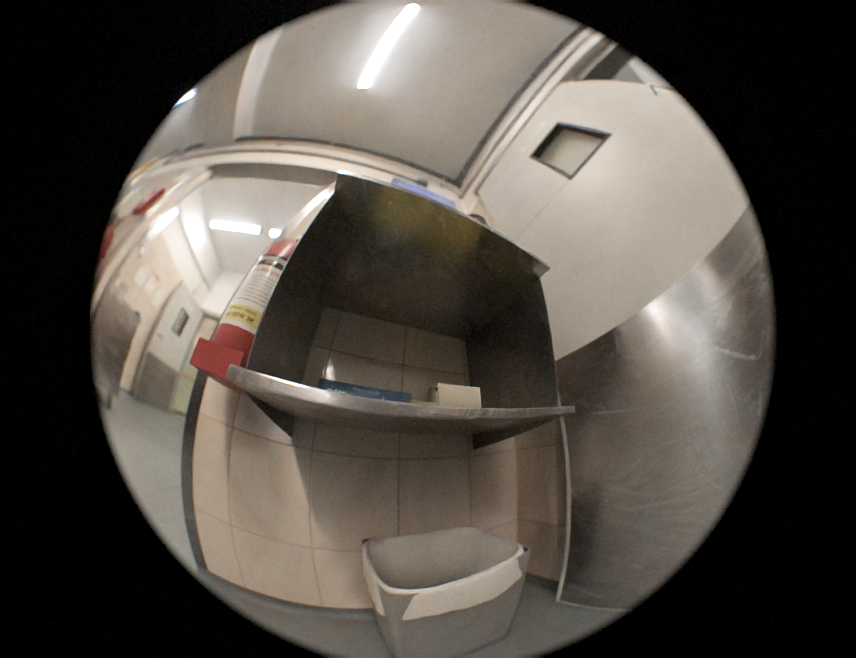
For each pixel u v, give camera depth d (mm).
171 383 1221
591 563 131
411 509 369
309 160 996
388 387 518
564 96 382
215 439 232
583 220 434
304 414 249
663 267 219
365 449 410
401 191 283
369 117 1192
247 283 306
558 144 566
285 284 216
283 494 263
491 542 267
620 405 280
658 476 137
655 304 241
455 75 802
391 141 1473
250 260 2580
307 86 657
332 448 377
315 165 979
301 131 1135
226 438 252
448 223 339
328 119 1108
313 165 970
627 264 309
